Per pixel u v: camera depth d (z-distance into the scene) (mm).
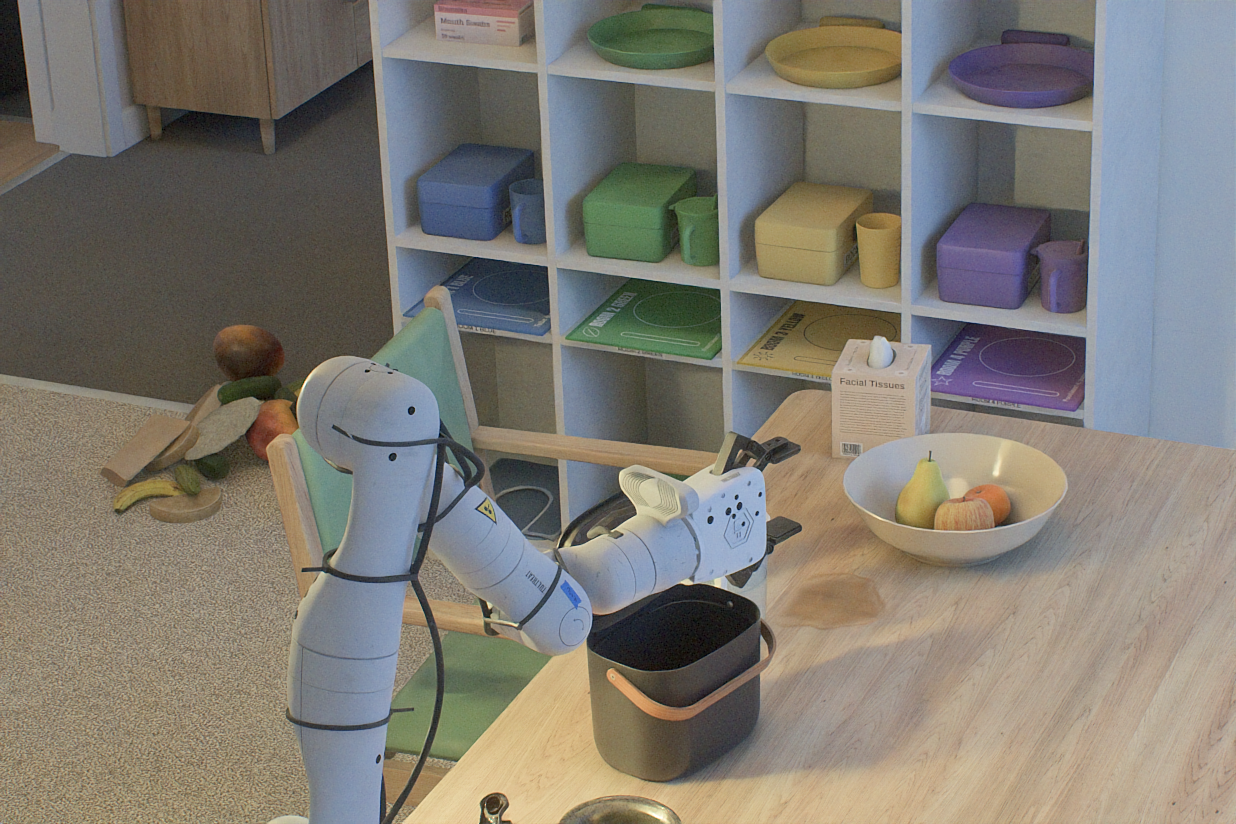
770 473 3964
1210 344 4970
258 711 4947
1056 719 3370
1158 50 4759
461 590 5305
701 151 5185
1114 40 4491
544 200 5007
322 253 6794
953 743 3331
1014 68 4732
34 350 6347
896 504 3767
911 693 3433
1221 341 4960
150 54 7405
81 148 7448
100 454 5868
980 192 5004
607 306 5140
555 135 4911
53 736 4896
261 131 7388
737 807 3227
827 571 3709
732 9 4712
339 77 7588
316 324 6422
